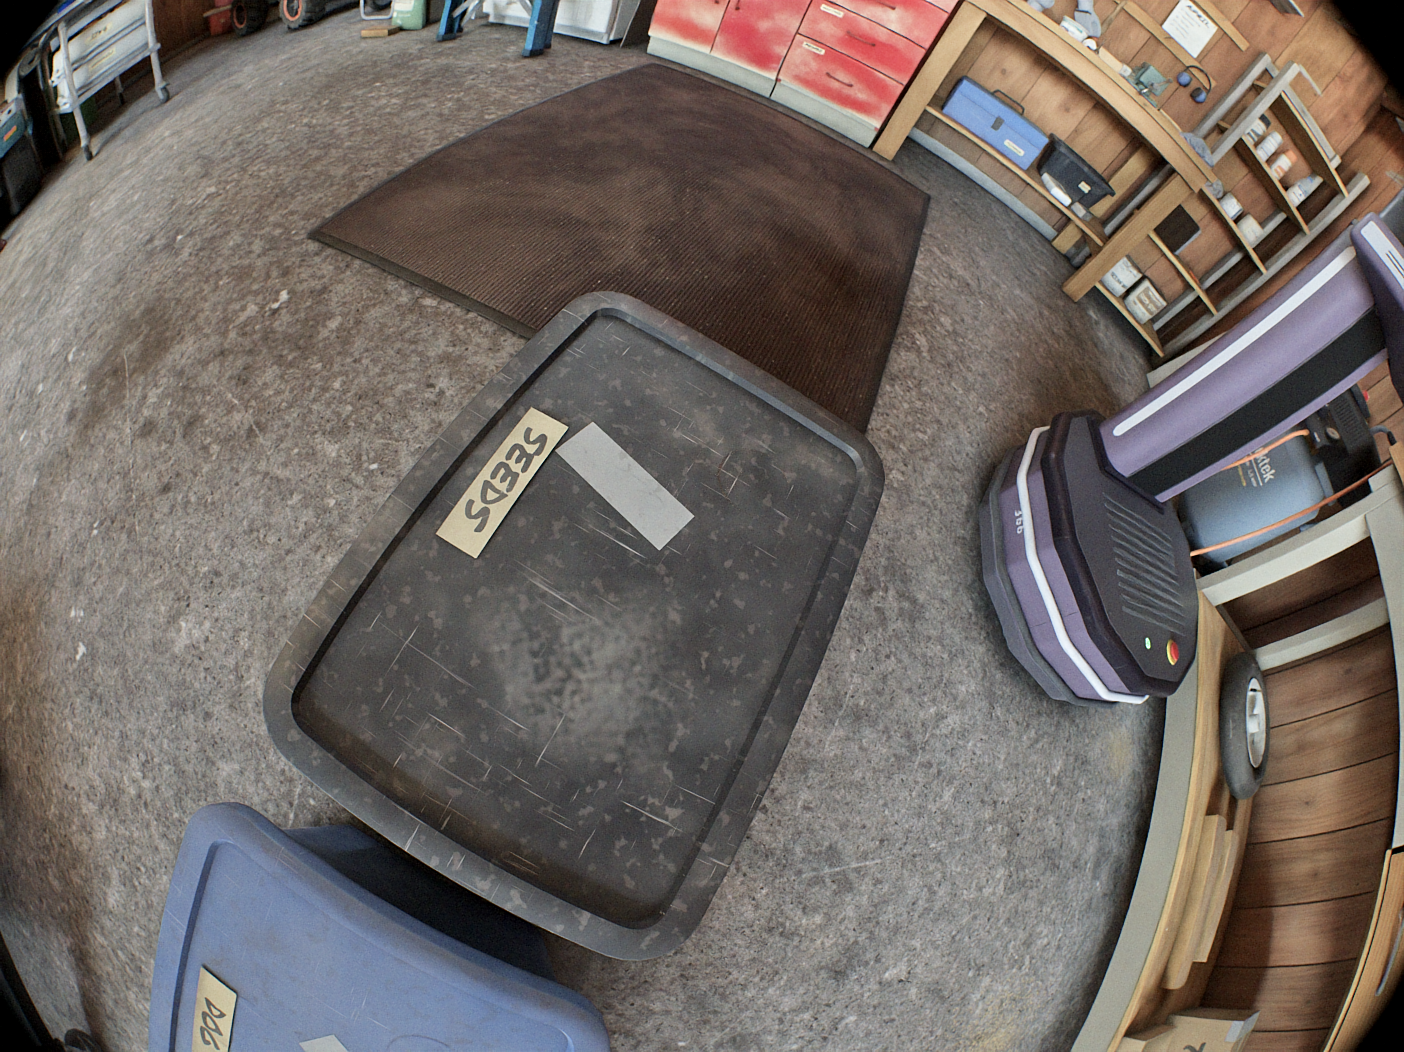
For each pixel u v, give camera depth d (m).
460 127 1.020
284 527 0.588
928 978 0.588
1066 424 0.772
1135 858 0.779
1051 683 0.789
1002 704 0.814
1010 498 0.826
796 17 1.196
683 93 1.378
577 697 0.382
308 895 0.250
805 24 1.211
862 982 0.568
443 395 0.732
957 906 0.650
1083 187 1.416
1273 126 0.596
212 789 0.426
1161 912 0.508
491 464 0.427
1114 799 0.818
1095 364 1.489
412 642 0.359
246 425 0.612
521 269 0.860
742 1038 0.498
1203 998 0.424
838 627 0.776
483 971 0.271
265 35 1.195
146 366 0.566
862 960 0.584
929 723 0.759
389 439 0.682
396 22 1.265
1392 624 0.256
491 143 1.005
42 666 0.328
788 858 0.624
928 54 1.316
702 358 0.532
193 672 0.471
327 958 0.237
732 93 1.486
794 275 1.064
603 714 0.382
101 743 0.357
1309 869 0.369
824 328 1.018
